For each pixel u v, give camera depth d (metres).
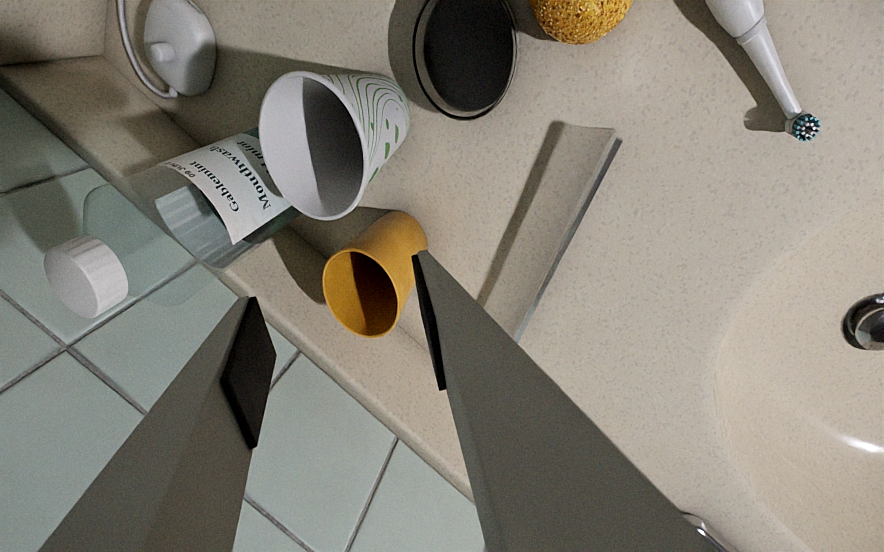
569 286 0.377
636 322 0.373
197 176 0.276
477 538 0.373
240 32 0.370
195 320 0.335
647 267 0.350
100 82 0.400
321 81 0.249
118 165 0.360
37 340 0.267
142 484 0.069
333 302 0.352
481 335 0.087
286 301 0.382
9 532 0.215
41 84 0.361
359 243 0.327
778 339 0.488
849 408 0.496
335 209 0.294
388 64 0.344
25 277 0.283
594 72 0.305
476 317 0.093
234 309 0.113
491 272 0.394
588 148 0.326
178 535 0.068
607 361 0.397
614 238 0.348
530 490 0.058
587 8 0.261
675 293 0.352
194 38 0.362
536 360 0.419
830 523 0.456
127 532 0.062
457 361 0.082
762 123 0.288
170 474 0.070
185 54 0.369
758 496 0.417
